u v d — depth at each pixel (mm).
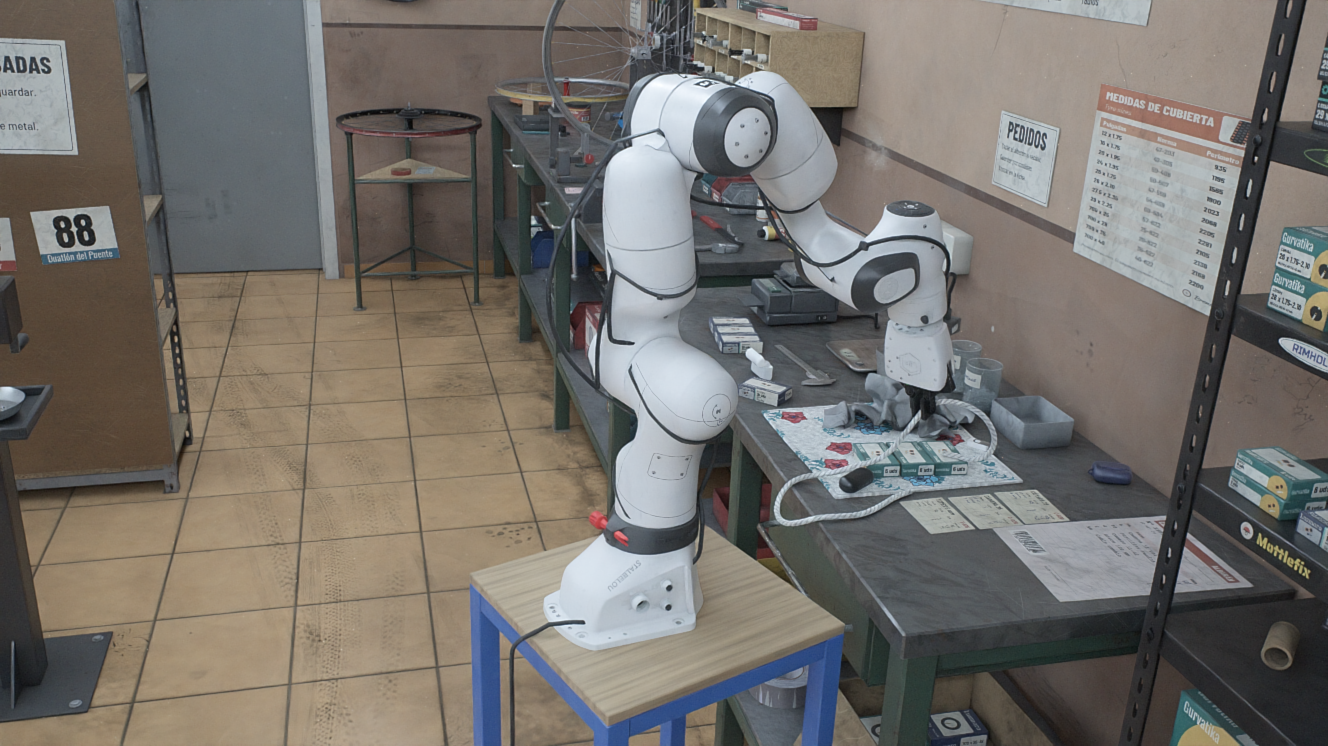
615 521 1576
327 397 4381
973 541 1763
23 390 2474
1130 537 1791
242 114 5537
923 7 2669
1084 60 2093
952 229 2560
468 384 4548
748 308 2773
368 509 3583
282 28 5446
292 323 5130
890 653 1599
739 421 2162
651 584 1562
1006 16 2334
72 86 3165
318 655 2883
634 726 1444
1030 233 2292
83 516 3484
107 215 3300
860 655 1691
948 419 2093
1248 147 1281
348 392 4432
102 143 3233
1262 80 1256
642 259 1410
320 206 5619
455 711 2701
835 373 2396
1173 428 1915
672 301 1439
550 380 4617
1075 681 2230
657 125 1413
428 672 2834
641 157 1386
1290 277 1269
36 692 2707
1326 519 1263
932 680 1578
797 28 2978
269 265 5816
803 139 1478
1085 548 1754
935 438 2100
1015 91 2317
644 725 1453
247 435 4047
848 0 3069
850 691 2193
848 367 2430
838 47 2976
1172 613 1627
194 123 5501
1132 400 2014
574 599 1568
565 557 1751
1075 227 2147
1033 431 2066
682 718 2013
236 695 2729
